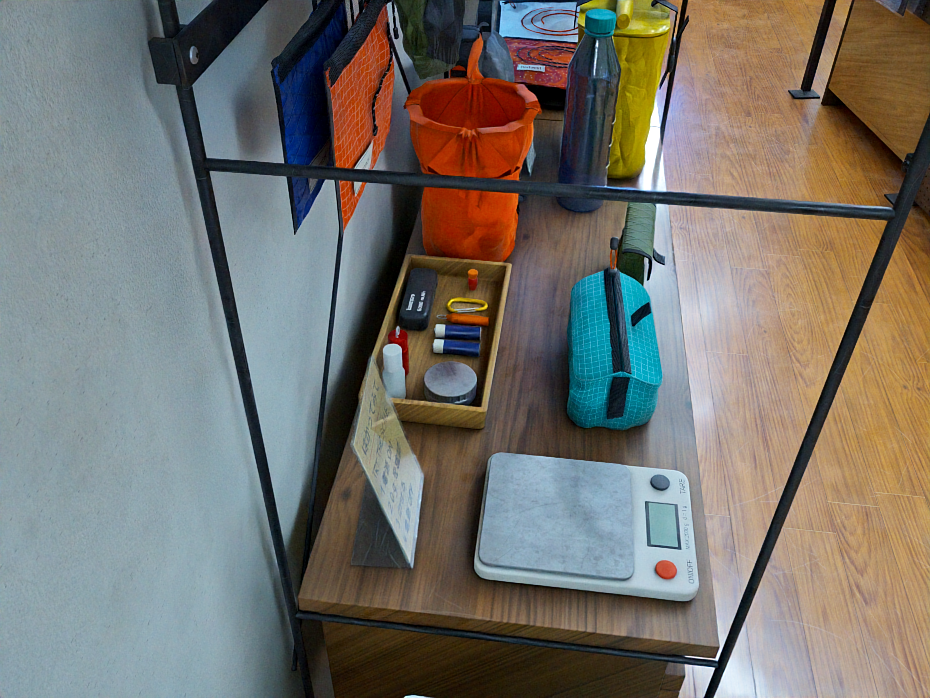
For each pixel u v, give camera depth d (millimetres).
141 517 479
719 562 1624
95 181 399
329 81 455
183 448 529
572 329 850
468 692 768
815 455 1839
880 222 2571
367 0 518
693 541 708
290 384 748
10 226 339
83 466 412
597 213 1136
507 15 1583
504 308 954
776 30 3798
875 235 2515
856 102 2973
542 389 871
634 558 694
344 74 475
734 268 2375
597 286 882
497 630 676
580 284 898
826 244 2474
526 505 729
